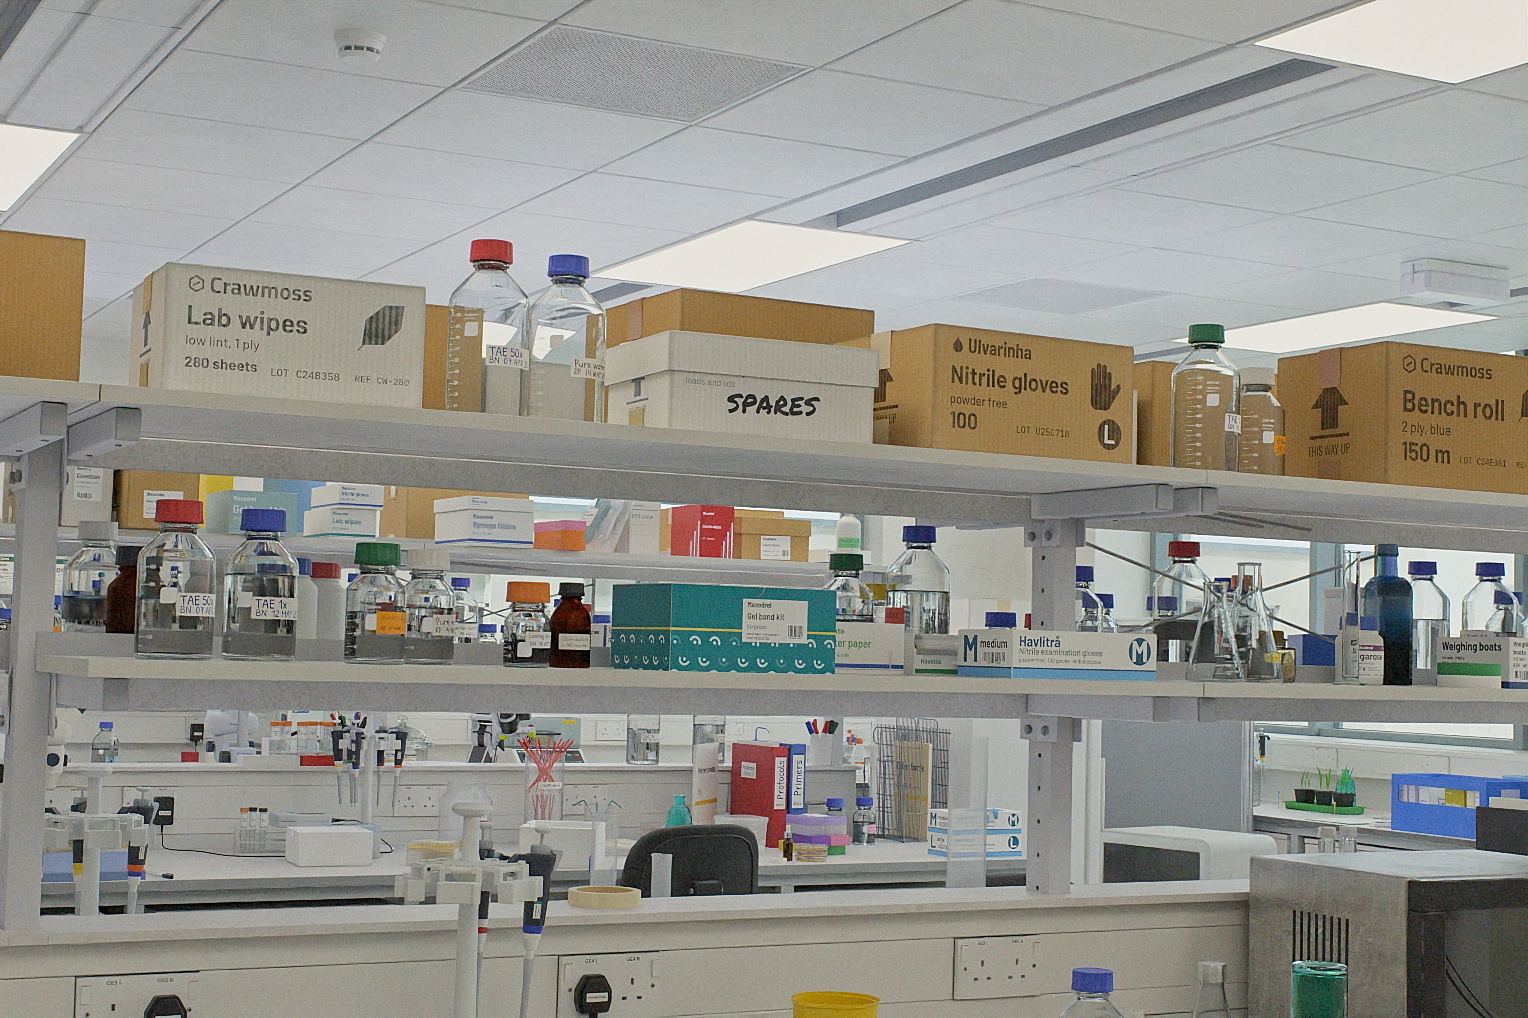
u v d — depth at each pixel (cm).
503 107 499.1
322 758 608.3
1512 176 541.3
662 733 1010.8
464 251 683.5
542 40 443.3
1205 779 853.7
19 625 260.6
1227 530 349.1
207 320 245.0
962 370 288.7
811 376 280.2
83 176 586.4
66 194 611.1
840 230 633.2
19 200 619.8
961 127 506.2
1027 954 321.9
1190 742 863.3
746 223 627.7
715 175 564.7
